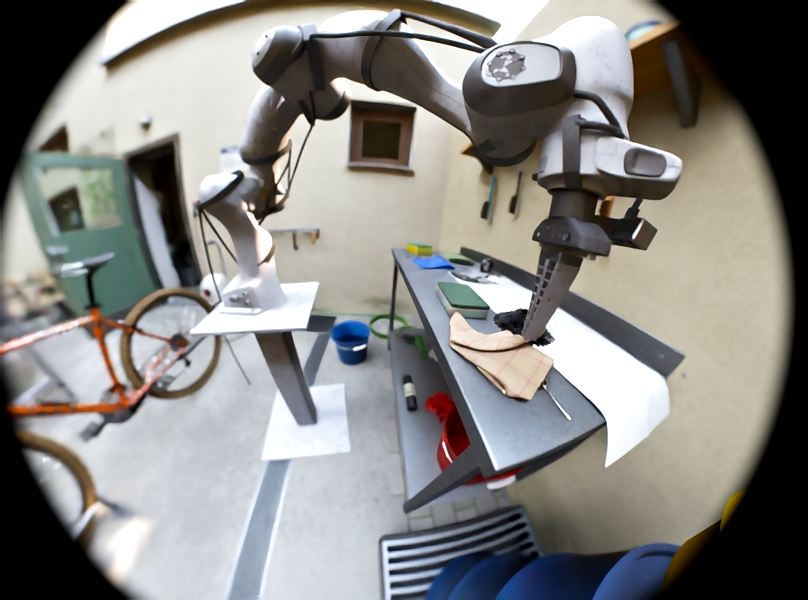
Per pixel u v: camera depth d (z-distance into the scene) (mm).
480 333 285
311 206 1454
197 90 740
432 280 561
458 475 192
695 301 137
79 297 632
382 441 790
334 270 1754
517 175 639
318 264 1709
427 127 1221
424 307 381
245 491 458
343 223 1558
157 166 1321
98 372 575
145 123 691
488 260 697
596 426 126
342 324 1352
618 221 114
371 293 1908
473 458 169
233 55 667
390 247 1704
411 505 400
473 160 986
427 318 340
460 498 426
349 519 458
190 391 744
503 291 523
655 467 139
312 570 278
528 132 134
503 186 744
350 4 595
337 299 1903
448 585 189
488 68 92
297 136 1154
